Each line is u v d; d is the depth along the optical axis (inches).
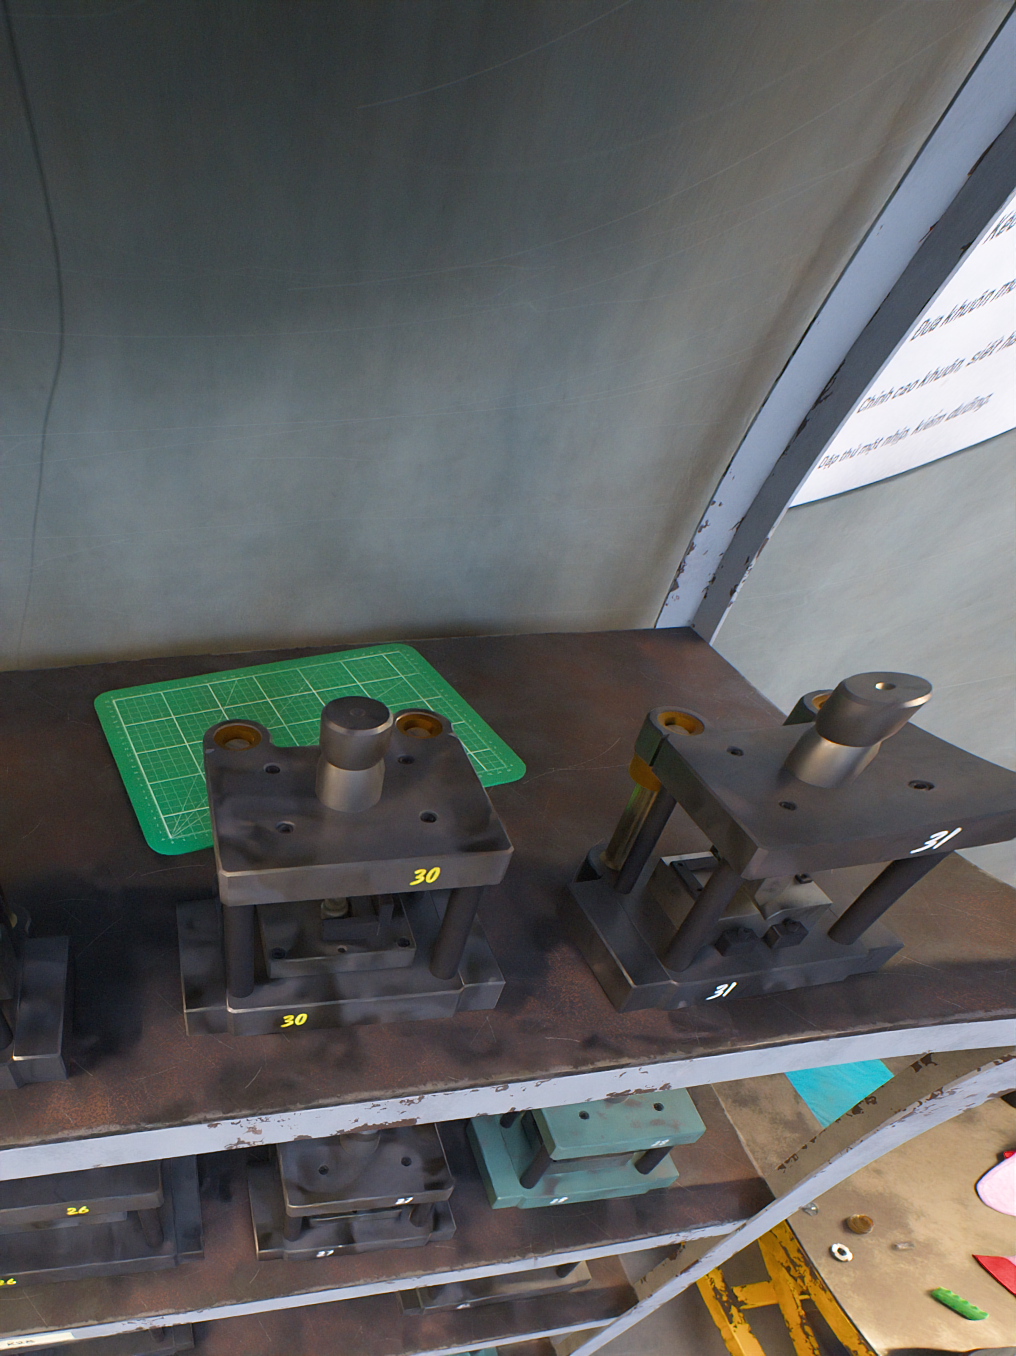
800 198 28.57
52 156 24.34
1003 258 31.33
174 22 23.71
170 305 26.06
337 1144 29.24
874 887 19.47
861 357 28.47
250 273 25.90
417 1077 19.49
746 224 28.42
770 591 37.44
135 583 32.83
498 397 29.32
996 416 34.56
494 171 25.96
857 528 36.17
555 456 31.16
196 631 34.96
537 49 25.22
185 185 24.79
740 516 31.58
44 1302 31.31
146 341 26.53
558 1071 19.61
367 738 15.36
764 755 18.27
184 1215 32.41
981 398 33.92
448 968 19.61
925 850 17.20
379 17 24.28
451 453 30.47
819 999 21.08
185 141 24.45
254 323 26.63
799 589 37.68
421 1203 30.38
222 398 27.94
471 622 36.52
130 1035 20.31
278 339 27.00
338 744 15.58
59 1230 31.60
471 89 25.15
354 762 15.79
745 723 29.82
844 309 28.12
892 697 16.07
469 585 35.02
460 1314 46.18
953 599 40.15
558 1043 20.15
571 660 32.72
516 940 22.44
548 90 25.59
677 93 26.45
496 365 28.63
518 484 31.75
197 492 30.29
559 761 28.00
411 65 24.70
